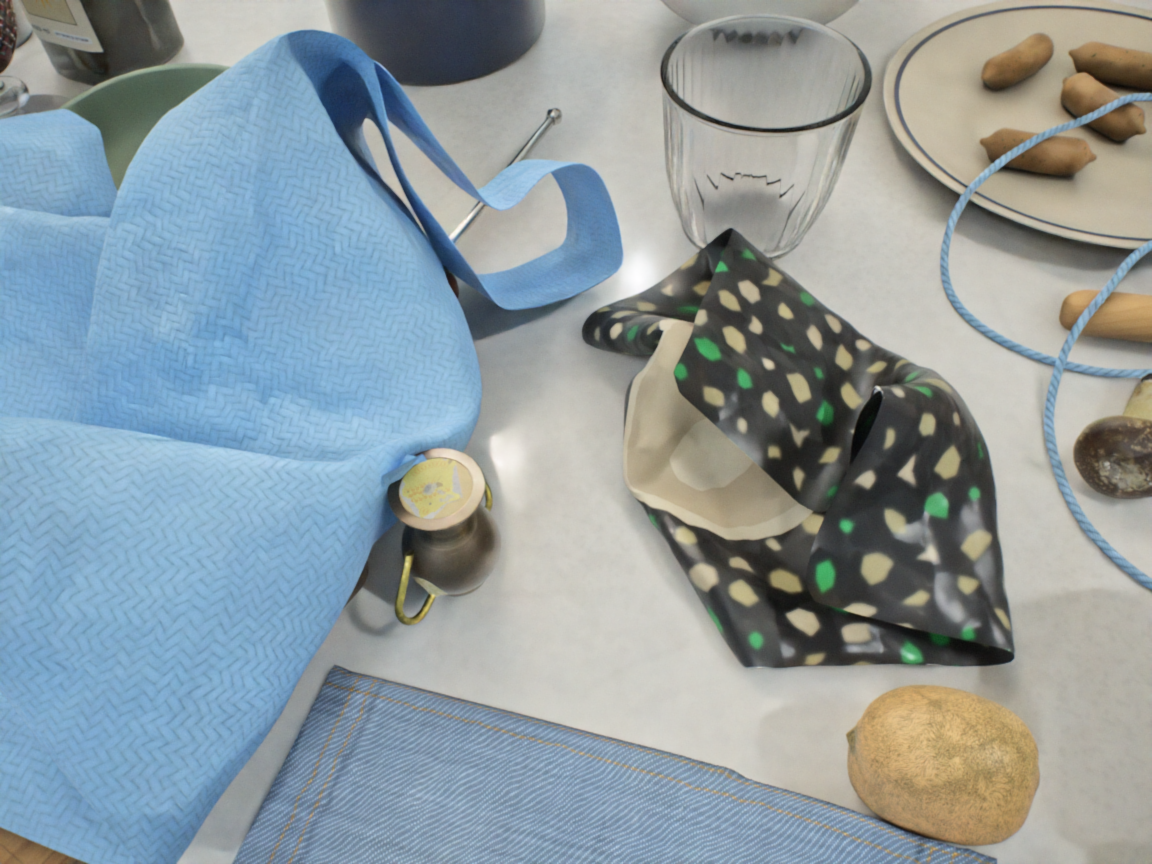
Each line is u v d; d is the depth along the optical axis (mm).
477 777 292
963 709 255
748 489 348
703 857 275
